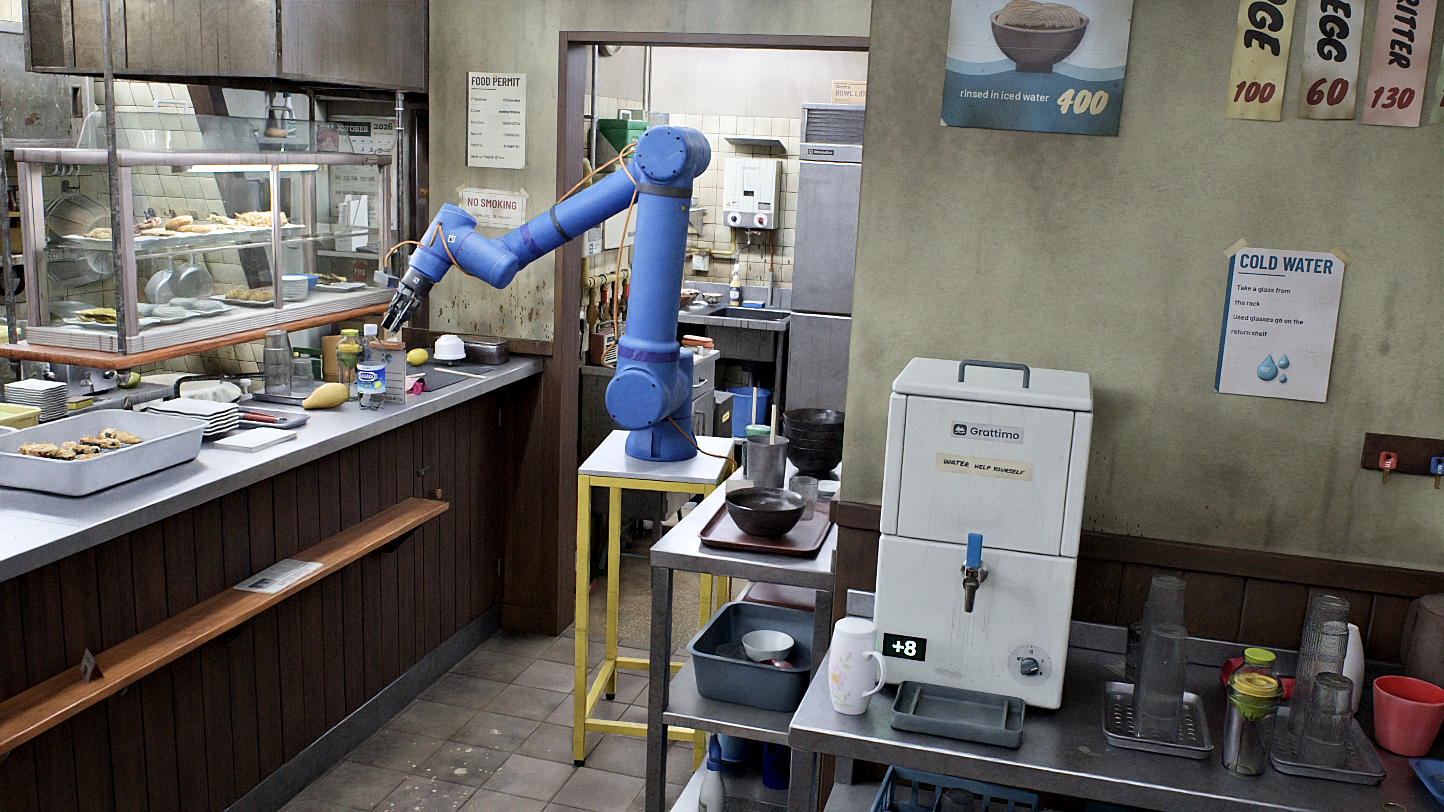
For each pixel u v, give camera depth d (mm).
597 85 4602
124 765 2461
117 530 2201
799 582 2397
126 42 3278
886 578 1956
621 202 3138
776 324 6201
